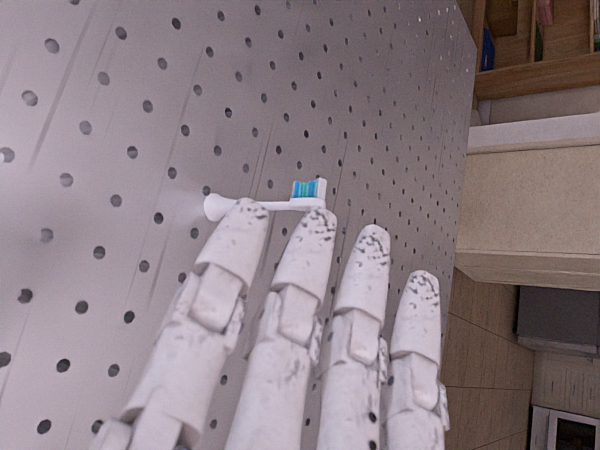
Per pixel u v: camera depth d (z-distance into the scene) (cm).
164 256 23.1
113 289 20.8
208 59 25.4
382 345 11.5
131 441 6.7
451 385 288.9
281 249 30.8
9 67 17.2
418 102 50.2
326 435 9.3
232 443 8.0
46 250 18.4
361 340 11.2
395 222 45.5
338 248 36.7
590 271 215.1
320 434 9.5
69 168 19.1
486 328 357.7
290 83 31.5
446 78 57.7
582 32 304.4
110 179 20.7
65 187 19.0
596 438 473.5
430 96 53.2
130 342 21.5
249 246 10.6
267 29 29.5
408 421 10.5
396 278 45.8
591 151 203.6
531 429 518.0
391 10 44.5
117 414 21.0
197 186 24.8
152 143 22.5
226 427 26.7
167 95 23.2
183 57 24.0
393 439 10.5
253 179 28.5
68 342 19.1
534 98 311.5
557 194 206.6
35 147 18.0
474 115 296.8
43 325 18.3
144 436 6.8
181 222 24.0
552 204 206.6
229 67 26.7
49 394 18.5
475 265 250.6
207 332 8.7
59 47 18.7
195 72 24.6
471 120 291.2
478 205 227.1
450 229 59.2
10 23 17.1
